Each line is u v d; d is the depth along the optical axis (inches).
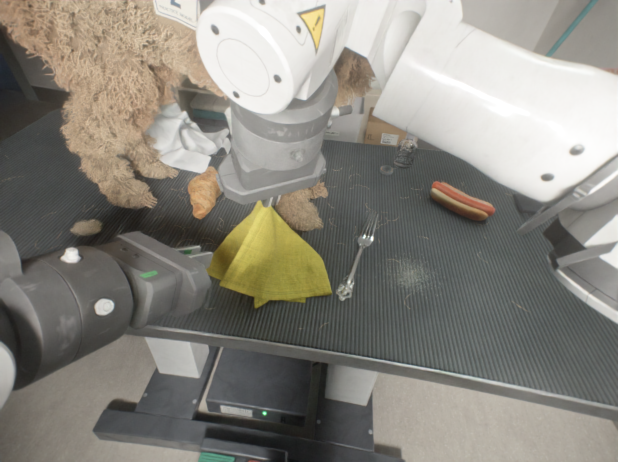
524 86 7.91
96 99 22.19
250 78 8.67
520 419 50.50
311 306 22.11
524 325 21.96
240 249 18.96
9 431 47.41
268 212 18.81
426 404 50.90
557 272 8.73
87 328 10.72
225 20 7.71
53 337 9.92
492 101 8.02
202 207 27.05
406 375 20.26
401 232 27.53
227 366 48.30
